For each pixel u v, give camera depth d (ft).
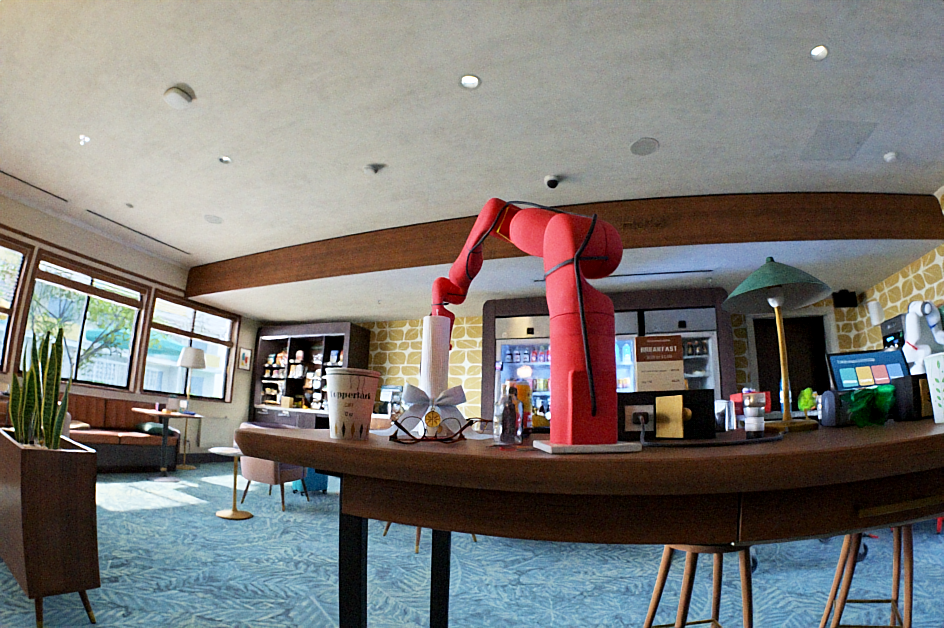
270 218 12.446
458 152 9.137
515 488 1.480
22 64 4.588
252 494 12.158
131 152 8.258
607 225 1.868
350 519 2.224
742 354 14.324
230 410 18.853
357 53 6.179
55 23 4.071
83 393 11.781
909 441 0.942
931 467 0.906
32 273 9.948
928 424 1.273
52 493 3.085
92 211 10.969
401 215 12.356
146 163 8.826
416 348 19.302
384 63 6.442
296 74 6.569
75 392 11.468
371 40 5.906
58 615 3.006
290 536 8.460
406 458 1.607
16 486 2.808
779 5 4.119
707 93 6.408
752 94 6.139
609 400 1.646
